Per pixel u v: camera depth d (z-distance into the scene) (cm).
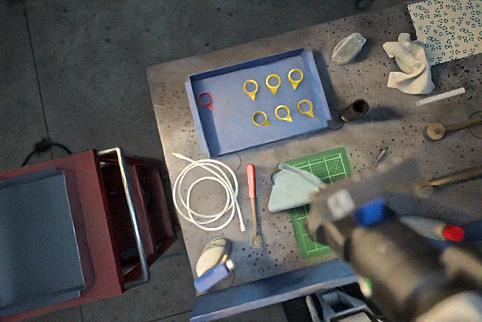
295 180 54.0
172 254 148.5
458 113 76.4
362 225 29.6
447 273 21.6
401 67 77.6
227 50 78.9
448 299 20.7
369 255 26.1
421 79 73.0
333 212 26.5
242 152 75.6
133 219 76.6
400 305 22.4
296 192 51.3
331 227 31.7
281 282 65.9
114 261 73.5
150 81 78.0
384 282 24.0
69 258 73.3
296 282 63.7
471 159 75.0
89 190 75.6
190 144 75.9
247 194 74.3
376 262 25.3
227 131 75.8
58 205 74.8
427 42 78.7
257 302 59.8
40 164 76.5
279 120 76.1
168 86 77.8
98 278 73.0
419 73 72.3
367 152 75.4
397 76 75.0
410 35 79.0
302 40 79.1
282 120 76.1
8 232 74.1
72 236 73.9
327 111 72.1
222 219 73.6
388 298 23.5
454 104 76.7
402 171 26.8
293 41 79.0
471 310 18.5
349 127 76.2
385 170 26.6
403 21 79.5
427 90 74.5
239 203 74.0
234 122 76.1
